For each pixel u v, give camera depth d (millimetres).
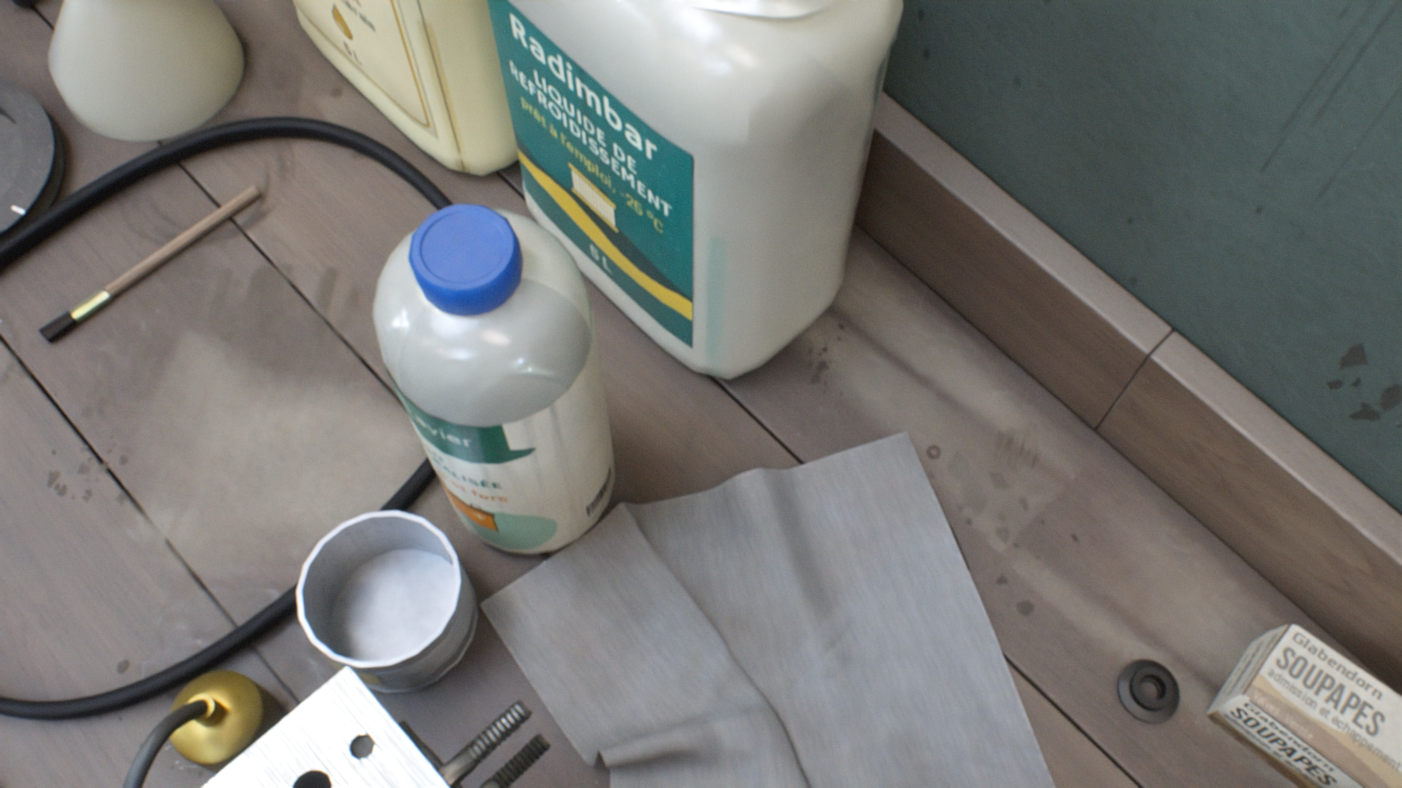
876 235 738
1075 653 637
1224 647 643
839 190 591
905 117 670
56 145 731
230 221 722
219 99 750
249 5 792
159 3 711
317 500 649
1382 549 576
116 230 714
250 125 735
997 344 715
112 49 703
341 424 668
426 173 744
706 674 612
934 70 637
